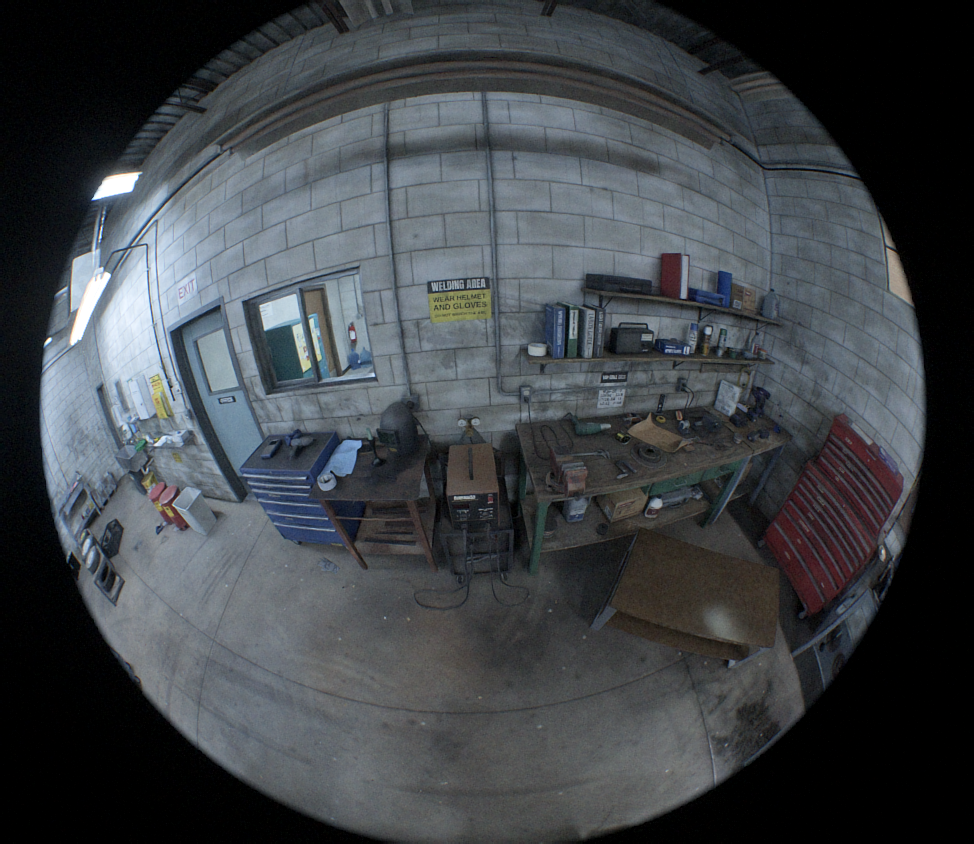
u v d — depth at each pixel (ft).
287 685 2.580
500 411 6.138
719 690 1.781
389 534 5.996
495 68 1.506
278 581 5.010
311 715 2.124
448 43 1.866
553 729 2.356
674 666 2.860
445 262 4.605
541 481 4.517
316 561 5.823
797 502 3.291
